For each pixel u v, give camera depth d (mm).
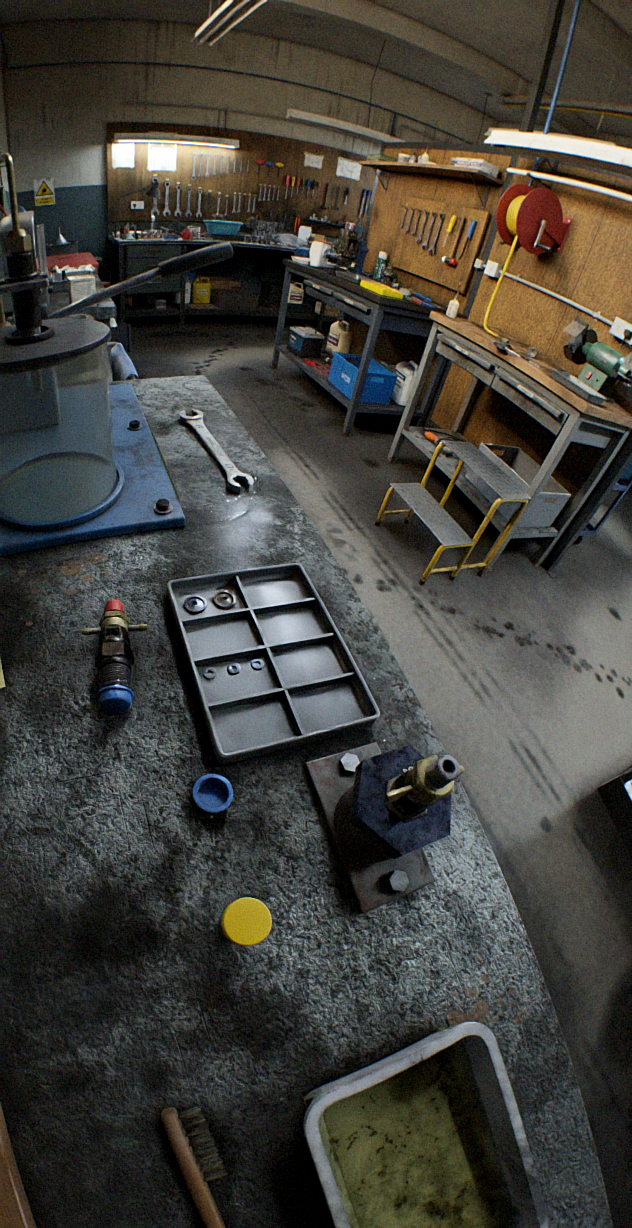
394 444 2233
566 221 1047
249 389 2787
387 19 1053
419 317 1858
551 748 1337
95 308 1114
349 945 242
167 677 346
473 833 285
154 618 378
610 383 1165
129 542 432
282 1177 159
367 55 1758
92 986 221
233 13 765
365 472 2231
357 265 2163
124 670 321
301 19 1344
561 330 1367
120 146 2525
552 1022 203
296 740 306
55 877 257
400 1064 171
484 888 262
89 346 303
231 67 1979
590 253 1039
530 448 1798
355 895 254
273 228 3438
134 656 338
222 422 598
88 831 275
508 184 1183
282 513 475
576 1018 825
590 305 1172
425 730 332
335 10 1035
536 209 1017
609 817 1186
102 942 237
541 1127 160
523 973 226
